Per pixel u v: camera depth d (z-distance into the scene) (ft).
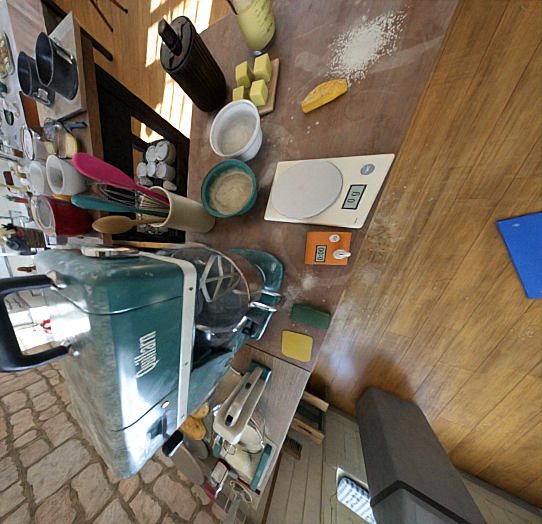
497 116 2.496
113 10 5.591
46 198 2.280
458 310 3.132
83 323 0.391
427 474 2.522
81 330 0.411
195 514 2.734
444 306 3.213
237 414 1.229
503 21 2.315
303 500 2.942
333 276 1.202
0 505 2.595
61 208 2.359
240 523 2.620
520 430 3.073
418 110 2.853
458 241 2.949
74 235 2.657
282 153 1.193
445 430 3.621
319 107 1.037
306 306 1.329
